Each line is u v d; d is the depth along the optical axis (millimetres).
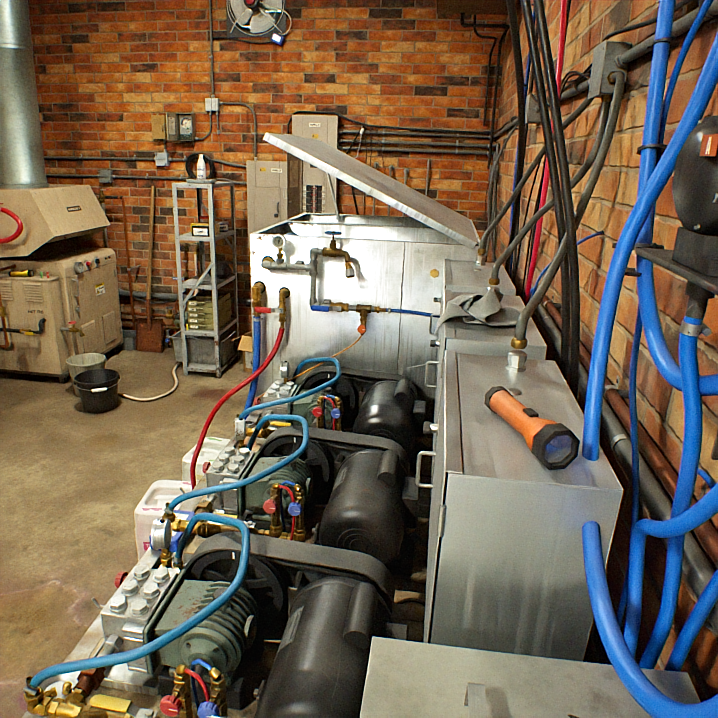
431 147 4490
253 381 2214
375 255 2052
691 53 893
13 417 3760
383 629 1016
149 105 4692
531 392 878
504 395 776
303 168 4605
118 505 2876
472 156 4468
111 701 872
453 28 4196
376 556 1305
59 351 4232
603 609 552
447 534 671
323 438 1600
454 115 4391
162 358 4932
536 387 898
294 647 929
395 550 1305
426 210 2157
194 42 4484
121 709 862
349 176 1971
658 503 799
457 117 4392
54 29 4598
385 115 4462
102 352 4717
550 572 668
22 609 2185
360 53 4343
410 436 1781
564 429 647
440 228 1983
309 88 4477
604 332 713
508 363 985
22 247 4034
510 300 1452
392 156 4554
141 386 4336
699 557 682
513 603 689
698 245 480
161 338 5035
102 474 3145
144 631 1000
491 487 643
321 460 1633
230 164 4728
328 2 4258
